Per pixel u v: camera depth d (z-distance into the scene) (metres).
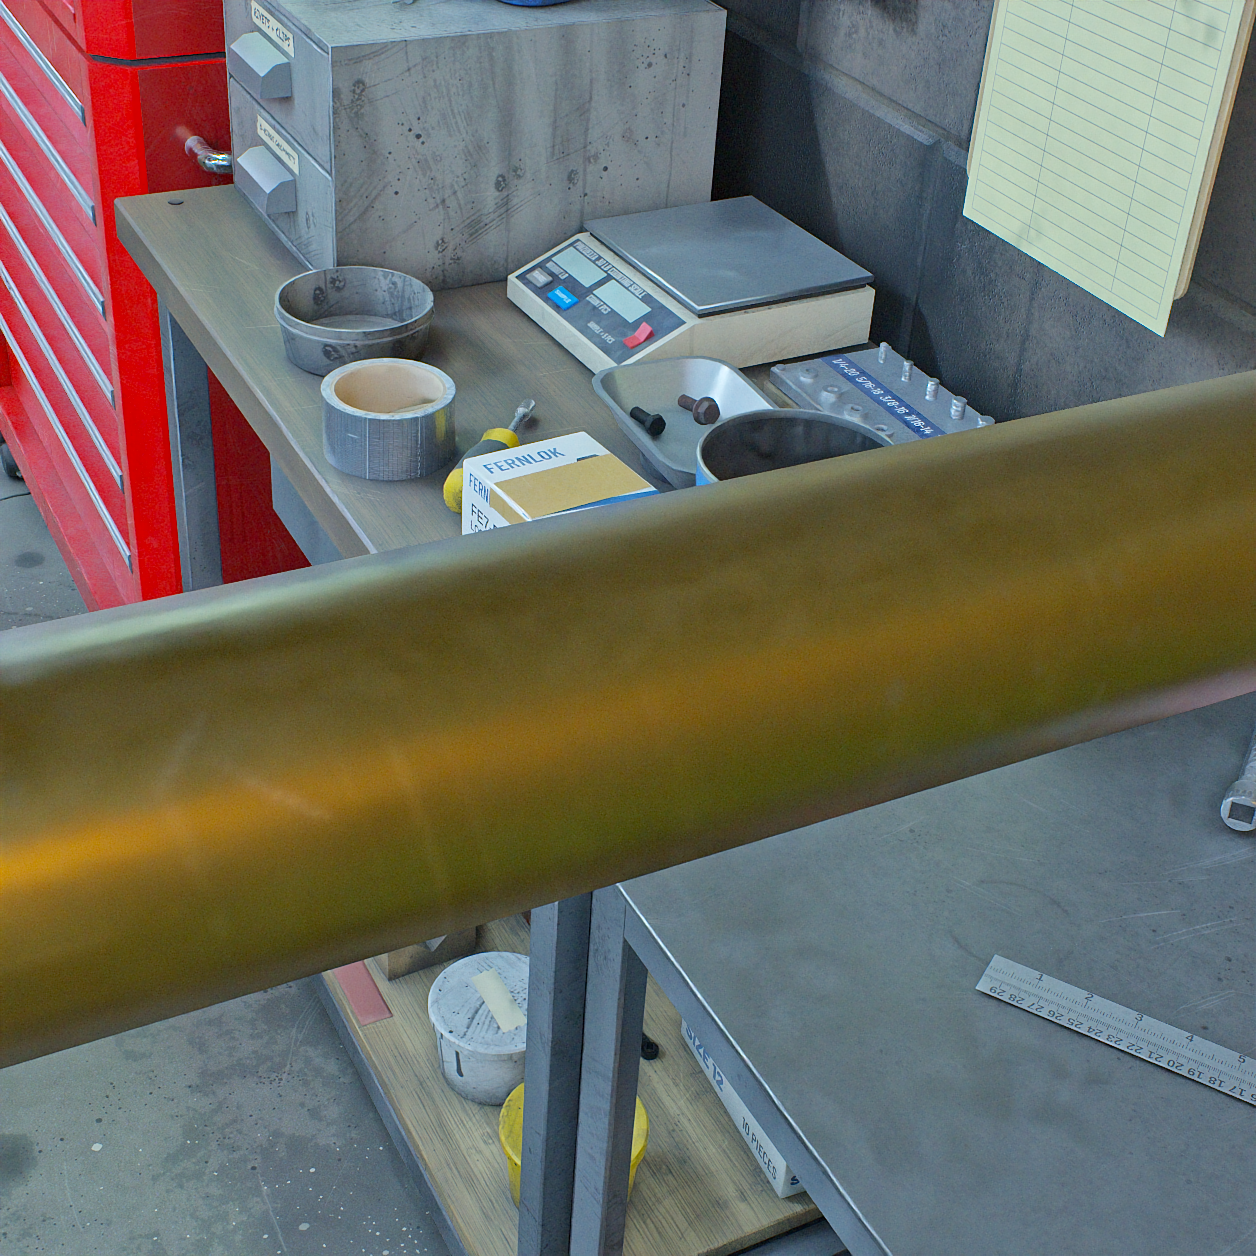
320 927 0.116
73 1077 2.012
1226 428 0.148
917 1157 0.840
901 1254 0.796
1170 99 1.139
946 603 0.132
